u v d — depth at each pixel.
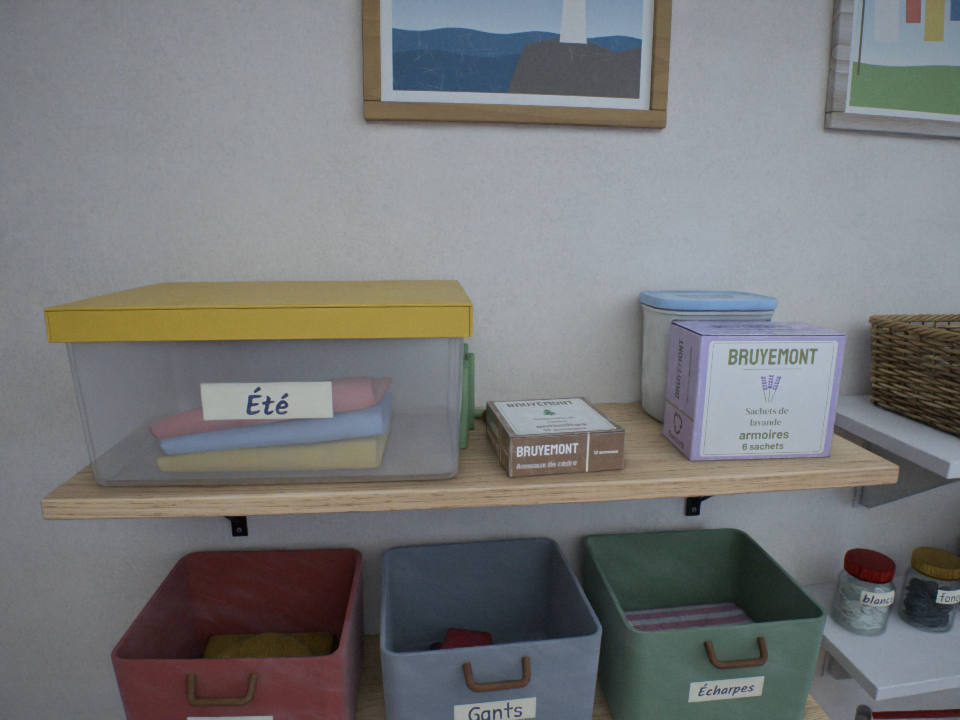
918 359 0.686
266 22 0.654
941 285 0.810
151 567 0.775
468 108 0.683
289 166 0.690
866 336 0.814
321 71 0.672
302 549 0.791
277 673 0.565
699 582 0.830
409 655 0.573
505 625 0.813
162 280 0.701
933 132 0.748
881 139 0.757
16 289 0.684
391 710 0.592
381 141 0.695
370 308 0.491
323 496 0.515
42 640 0.781
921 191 0.778
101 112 0.655
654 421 0.713
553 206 0.732
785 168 0.752
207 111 0.667
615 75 0.700
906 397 0.714
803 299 0.792
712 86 0.721
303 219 0.704
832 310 0.800
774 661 0.627
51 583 0.765
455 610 0.798
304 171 0.693
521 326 0.759
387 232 0.717
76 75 0.644
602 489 0.541
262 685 0.567
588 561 0.771
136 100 0.656
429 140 0.700
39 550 0.754
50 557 0.757
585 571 0.789
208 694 0.565
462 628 0.805
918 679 0.682
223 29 0.651
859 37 0.719
